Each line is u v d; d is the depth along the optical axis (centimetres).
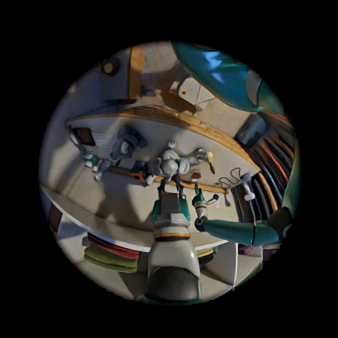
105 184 53.6
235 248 21.0
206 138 34.5
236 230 12.7
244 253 20.4
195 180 65.4
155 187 66.2
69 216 12.4
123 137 28.9
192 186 73.8
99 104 42.6
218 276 16.3
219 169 54.1
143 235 31.8
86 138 34.5
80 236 16.4
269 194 33.3
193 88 46.1
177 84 47.4
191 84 42.9
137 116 27.8
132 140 31.5
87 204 38.0
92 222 21.3
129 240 20.5
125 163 59.6
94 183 50.0
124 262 13.4
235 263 14.9
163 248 6.5
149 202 56.8
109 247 15.3
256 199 47.0
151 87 57.6
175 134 35.2
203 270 27.0
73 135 27.1
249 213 68.8
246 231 10.4
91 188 46.5
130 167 64.2
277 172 41.6
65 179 29.8
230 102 15.4
